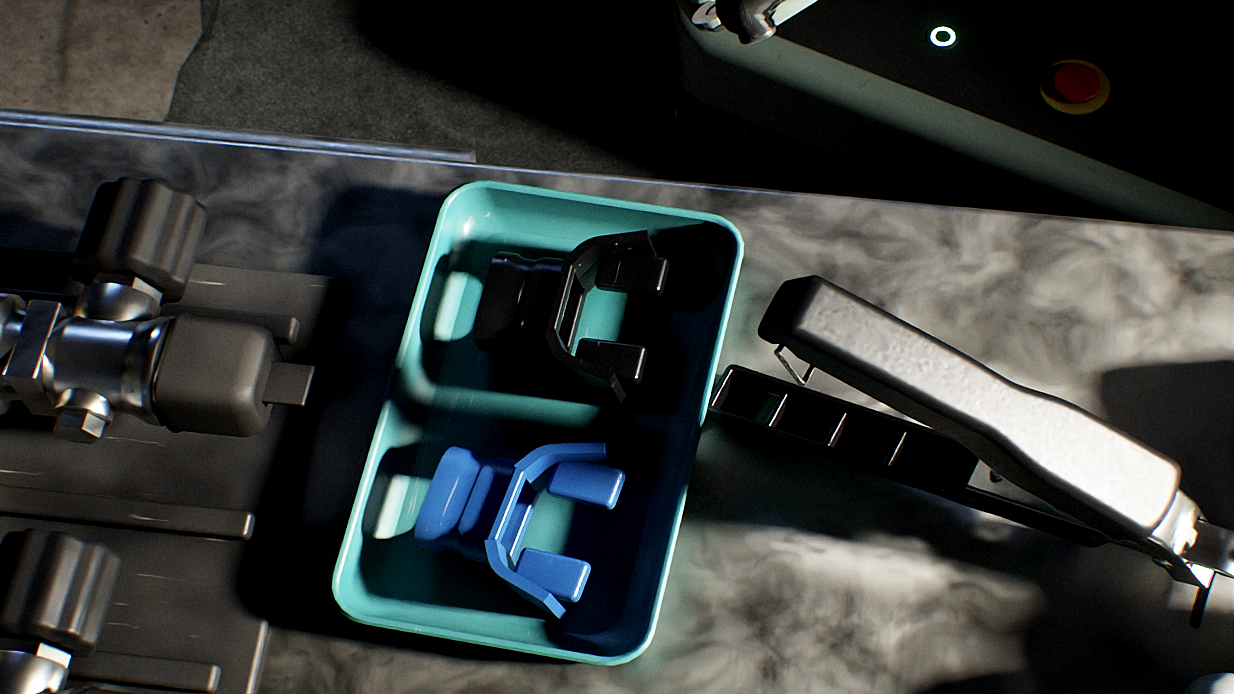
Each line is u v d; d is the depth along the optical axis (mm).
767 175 1614
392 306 675
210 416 609
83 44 1747
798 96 1434
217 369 604
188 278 641
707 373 638
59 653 593
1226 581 629
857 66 1410
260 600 636
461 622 630
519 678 628
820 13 1426
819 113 1445
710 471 649
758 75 1432
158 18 1753
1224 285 664
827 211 680
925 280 670
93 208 640
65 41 1749
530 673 629
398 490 647
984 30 1416
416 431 654
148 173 697
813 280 537
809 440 633
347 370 667
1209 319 660
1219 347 657
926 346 544
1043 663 623
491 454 651
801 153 1552
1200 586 608
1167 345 658
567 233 676
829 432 643
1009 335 661
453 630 625
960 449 630
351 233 685
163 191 638
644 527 639
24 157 701
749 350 664
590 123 1694
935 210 678
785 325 534
